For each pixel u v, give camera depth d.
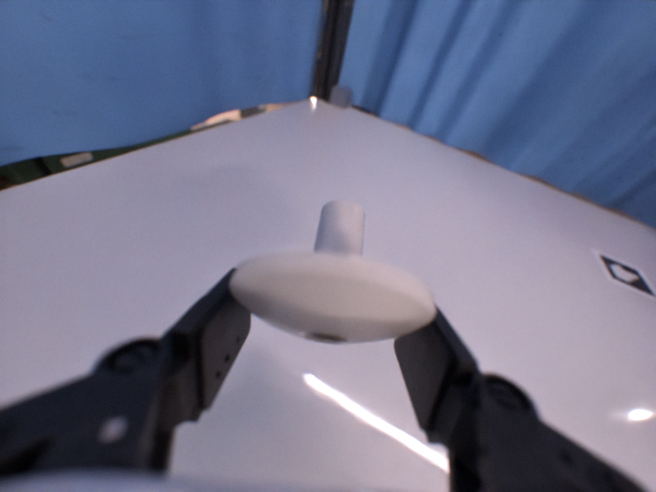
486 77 0.450
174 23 0.263
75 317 0.147
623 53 0.372
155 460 0.052
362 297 0.053
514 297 0.247
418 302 0.058
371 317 0.058
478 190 0.412
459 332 0.203
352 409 0.147
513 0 0.389
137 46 0.244
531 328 0.224
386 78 0.531
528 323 0.227
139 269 0.178
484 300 0.235
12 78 0.198
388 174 0.377
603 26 0.364
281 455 0.125
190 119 0.333
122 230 0.198
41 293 0.152
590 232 0.396
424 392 0.073
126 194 0.226
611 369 0.211
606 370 0.210
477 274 0.259
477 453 0.057
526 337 0.215
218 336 0.069
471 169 0.474
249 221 0.238
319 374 0.156
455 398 0.061
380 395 0.155
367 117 0.555
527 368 0.193
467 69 0.468
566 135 0.464
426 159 0.457
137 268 0.178
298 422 0.136
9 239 0.172
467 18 0.414
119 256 0.181
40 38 0.195
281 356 0.158
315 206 0.278
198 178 0.266
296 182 0.304
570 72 0.404
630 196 0.481
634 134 0.420
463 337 0.200
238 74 0.384
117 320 0.151
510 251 0.304
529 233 0.348
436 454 0.140
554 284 0.278
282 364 0.155
